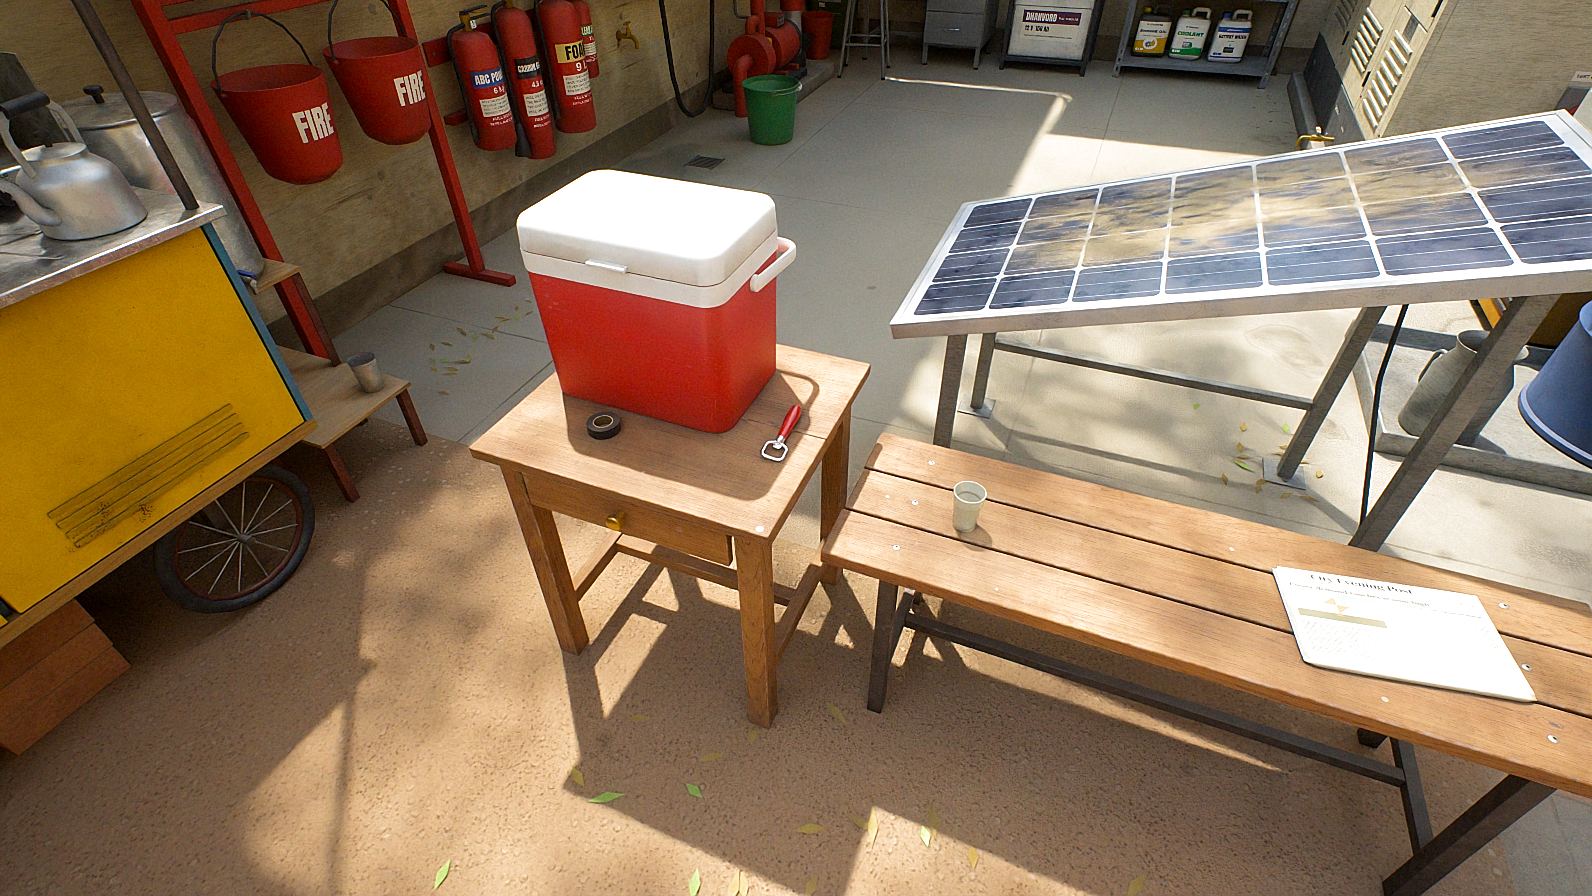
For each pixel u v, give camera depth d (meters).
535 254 1.240
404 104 2.393
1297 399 1.986
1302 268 1.318
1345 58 3.841
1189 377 2.066
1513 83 2.768
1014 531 1.360
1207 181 1.725
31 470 1.321
